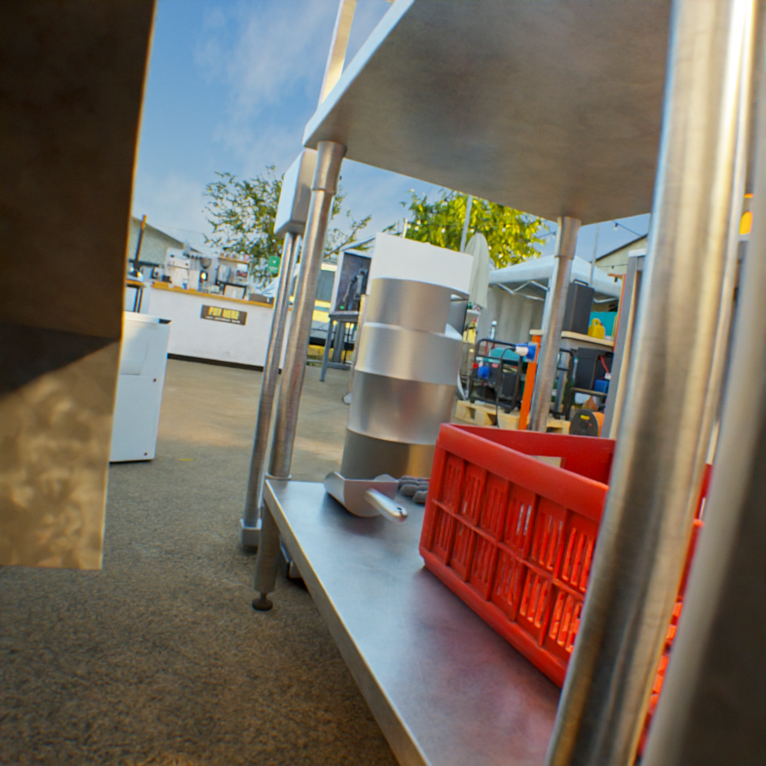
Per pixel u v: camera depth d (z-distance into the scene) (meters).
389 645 0.440
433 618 0.503
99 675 0.641
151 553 1.042
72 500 0.249
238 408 3.169
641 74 0.530
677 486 0.204
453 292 1.203
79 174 0.187
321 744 0.605
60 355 0.238
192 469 1.714
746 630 0.084
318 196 0.897
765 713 0.078
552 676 0.414
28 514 0.241
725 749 0.082
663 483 0.204
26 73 0.158
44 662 0.639
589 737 0.208
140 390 1.634
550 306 1.122
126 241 0.212
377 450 1.183
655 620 0.205
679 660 0.125
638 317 0.223
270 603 0.924
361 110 0.746
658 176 0.220
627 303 1.284
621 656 0.206
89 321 0.236
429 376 1.188
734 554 0.089
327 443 2.580
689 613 0.126
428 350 1.183
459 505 0.582
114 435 1.575
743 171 0.208
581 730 0.210
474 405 4.456
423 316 1.178
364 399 1.207
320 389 5.221
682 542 0.207
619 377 1.275
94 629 0.739
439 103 0.689
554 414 4.616
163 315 5.641
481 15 0.482
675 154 0.210
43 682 0.603
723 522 0.121
